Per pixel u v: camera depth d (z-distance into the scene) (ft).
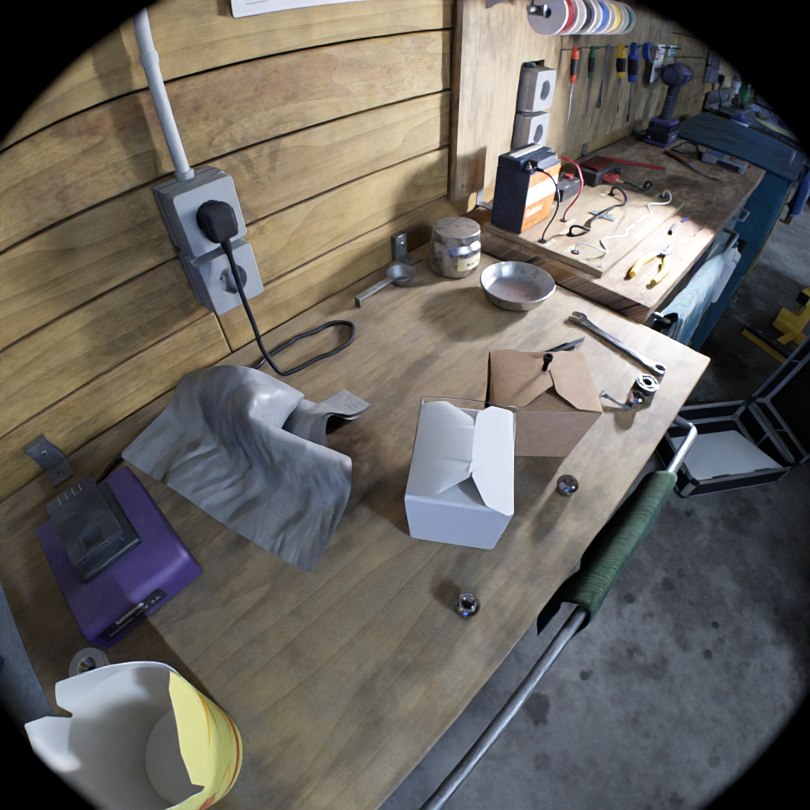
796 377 4.731
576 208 2.827
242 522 1.510
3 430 1.496
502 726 1.233
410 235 2.660
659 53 3.337
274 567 1.417
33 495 1.608
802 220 9.653
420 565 1.409
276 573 1.403
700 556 4.254
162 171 1.457
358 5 1.578
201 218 1.452
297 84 1.624
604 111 3.408
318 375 1.996
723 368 6.035
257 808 0.985
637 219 2.732
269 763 1.057
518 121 2.639
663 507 4.643
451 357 2.050
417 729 1.109
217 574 1.403
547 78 2.446
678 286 3.952
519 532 1.473
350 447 1.723
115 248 1.488
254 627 1.293
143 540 1.330
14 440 1.549
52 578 1.386
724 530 4.422
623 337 2.116
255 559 1.436
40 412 1.597
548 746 3.277
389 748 1.081
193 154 1.503
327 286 2.390
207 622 1.302
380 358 2.060
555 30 1.843
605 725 3.345
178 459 1.673
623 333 2.136
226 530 1.506
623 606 3.986
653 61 3.552
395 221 2.500
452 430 1.287
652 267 2.423
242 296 1.723
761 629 3.721
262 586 1.376
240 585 1.379
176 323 1.846
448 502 1.172
